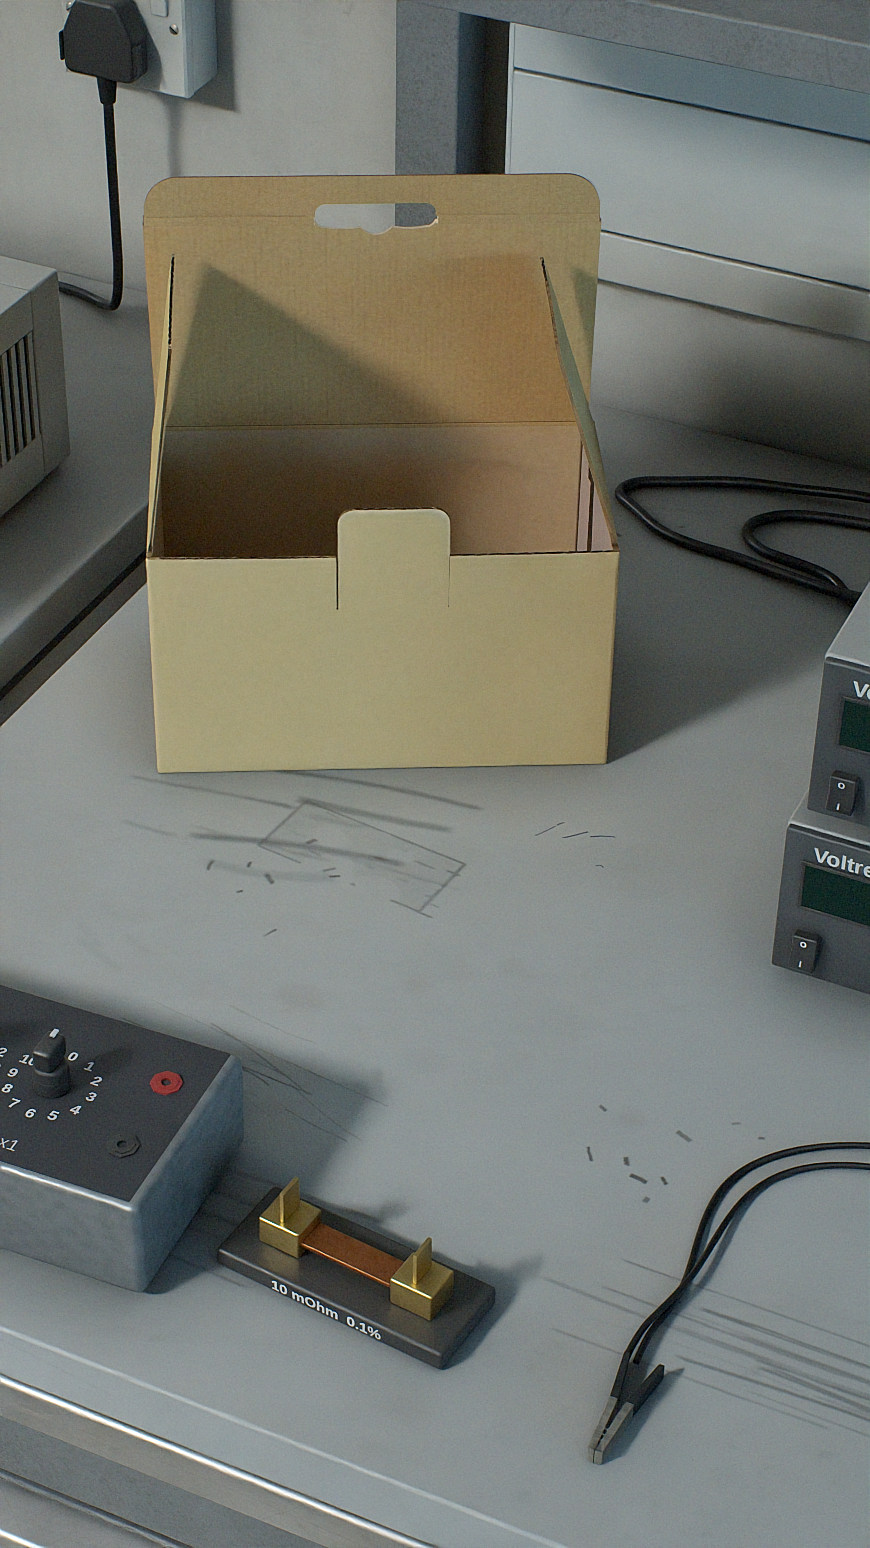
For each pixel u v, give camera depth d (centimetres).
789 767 146.9
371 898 138.0
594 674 143.2
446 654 141.9
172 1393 113.4
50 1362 115.7
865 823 126.7
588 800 144.4
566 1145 124.8
